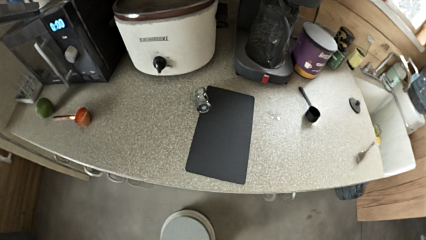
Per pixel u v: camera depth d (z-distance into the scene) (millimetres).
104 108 355
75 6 184
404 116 519
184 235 822
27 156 392
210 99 391
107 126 334
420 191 429
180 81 411
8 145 271
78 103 352
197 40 331
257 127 371
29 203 644
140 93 385
